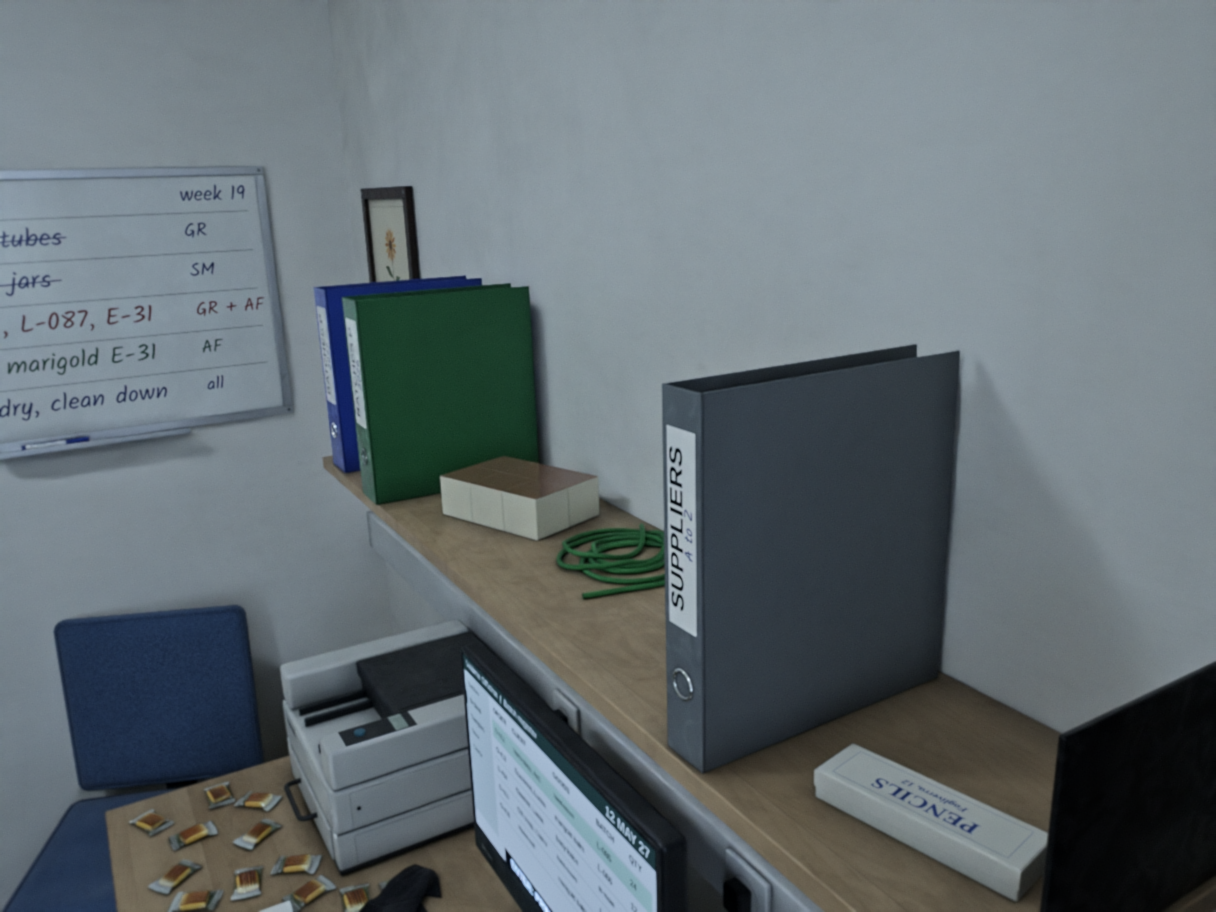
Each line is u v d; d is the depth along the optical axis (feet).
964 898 2.071
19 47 6.520
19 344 6.872
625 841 3.394
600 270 4.481
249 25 7.193
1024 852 2.084
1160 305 2.248
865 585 2.714
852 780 2.355
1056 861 1.743
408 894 4.968
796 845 2.254
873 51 2.863
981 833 2.149
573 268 4.706
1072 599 2.583
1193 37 2.090
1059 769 1.688
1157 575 2.364
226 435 7.762
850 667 2.758
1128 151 2.253
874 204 2.959
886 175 2.898
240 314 7.580
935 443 2.738
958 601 2.930
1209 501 2.224
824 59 3.039
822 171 3.128
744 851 4.000
